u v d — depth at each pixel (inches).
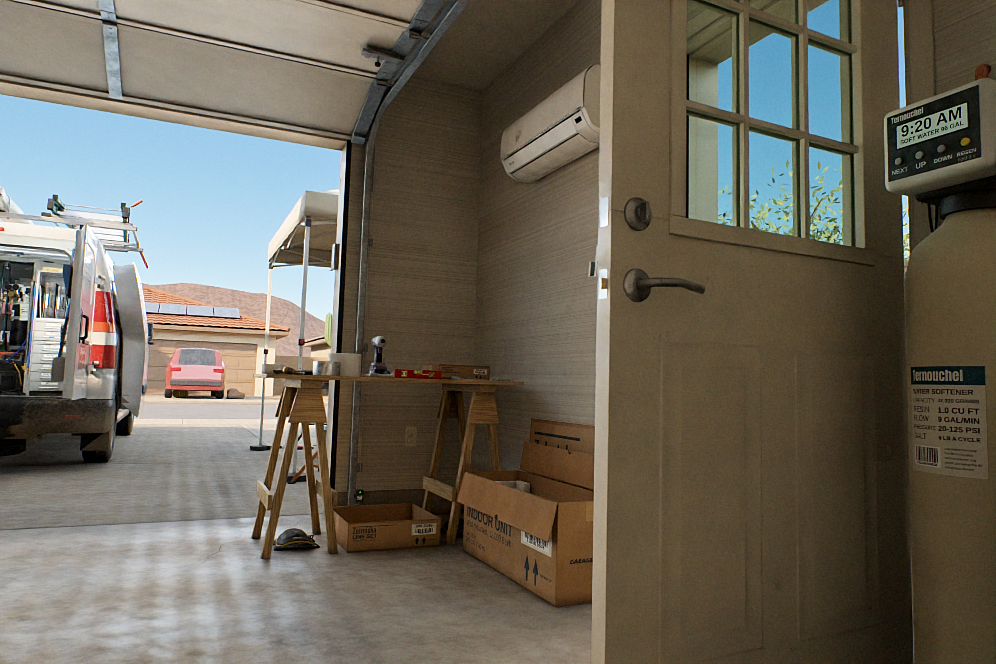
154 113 143.79
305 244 210.97
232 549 121.10
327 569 110.11
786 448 58.62
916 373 53.23
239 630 82.51
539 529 97.57
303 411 119.46
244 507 160.42
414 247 161.12
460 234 166.24
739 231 57.44
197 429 389.04
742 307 57.44
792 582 57.86
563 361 126.85
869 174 65.61
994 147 48.90
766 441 57.62
